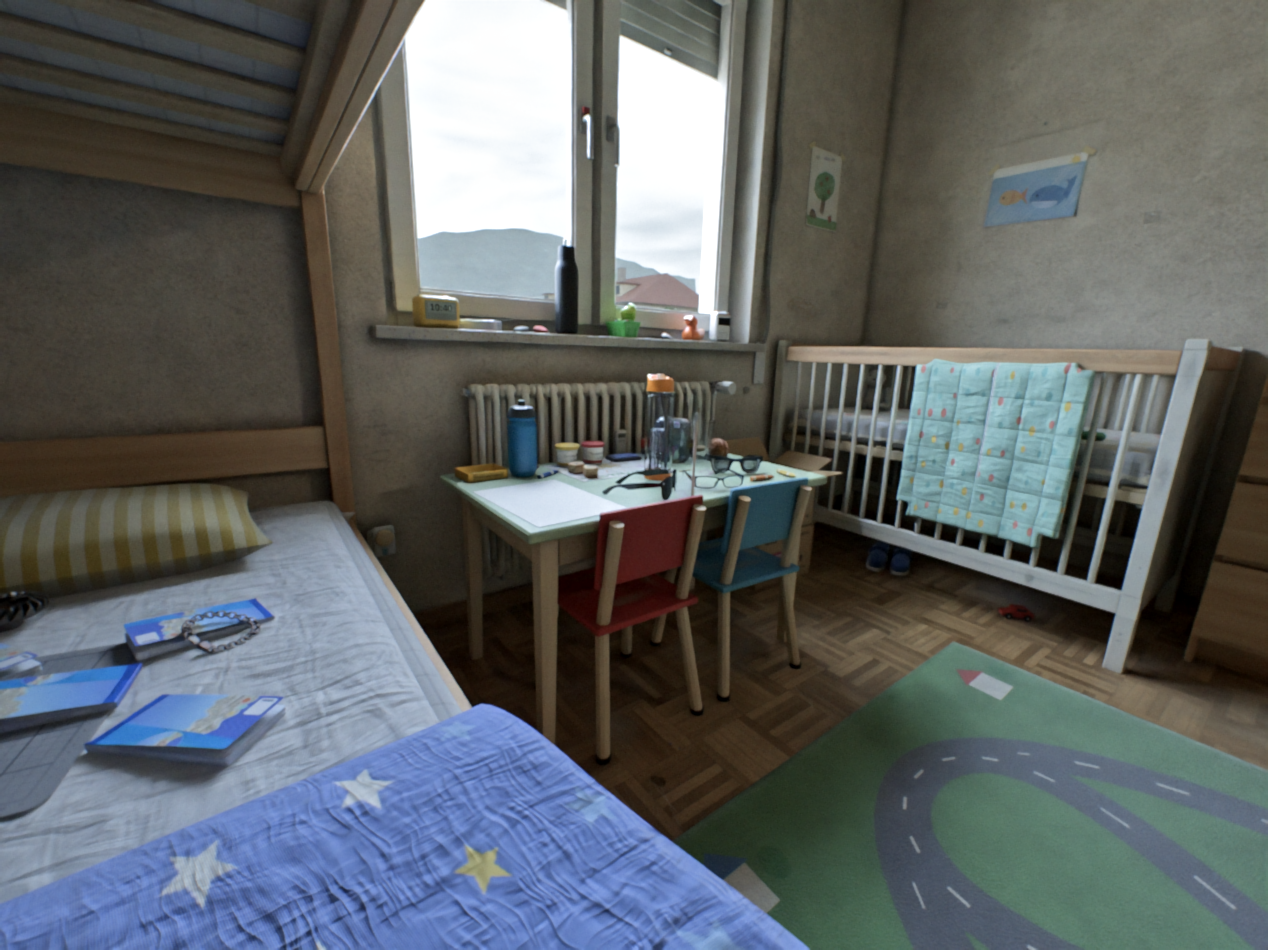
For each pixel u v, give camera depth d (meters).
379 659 0.597
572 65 1.573
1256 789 1.030
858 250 2.434
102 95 0.849
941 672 1.385
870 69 2.235
